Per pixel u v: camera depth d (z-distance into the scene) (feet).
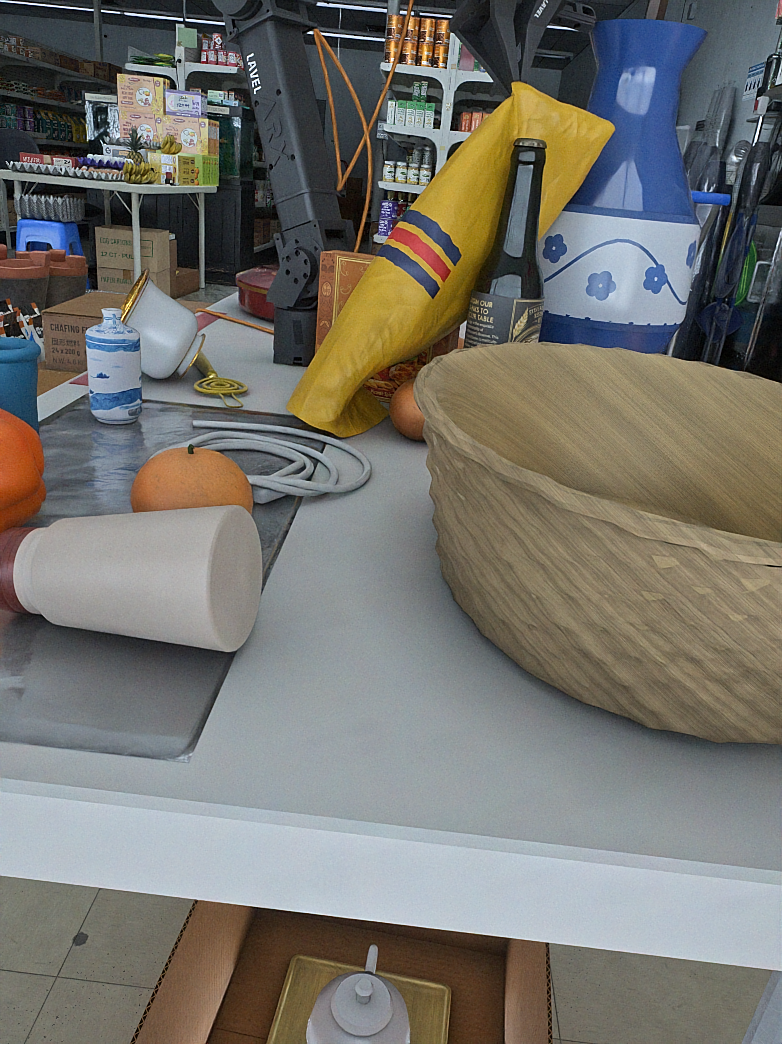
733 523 1.643
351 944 3.326
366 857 0.860
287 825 0.849
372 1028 2.685
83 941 3.249
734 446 1.658
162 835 0.866
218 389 2.331
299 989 3.094
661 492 1.762
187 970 2.470
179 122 17.983
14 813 0.866
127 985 3.096
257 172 29.945
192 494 1.299
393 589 1.340
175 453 1.360
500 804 0.896
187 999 2.524
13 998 3.006
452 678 1.115
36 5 43.856
